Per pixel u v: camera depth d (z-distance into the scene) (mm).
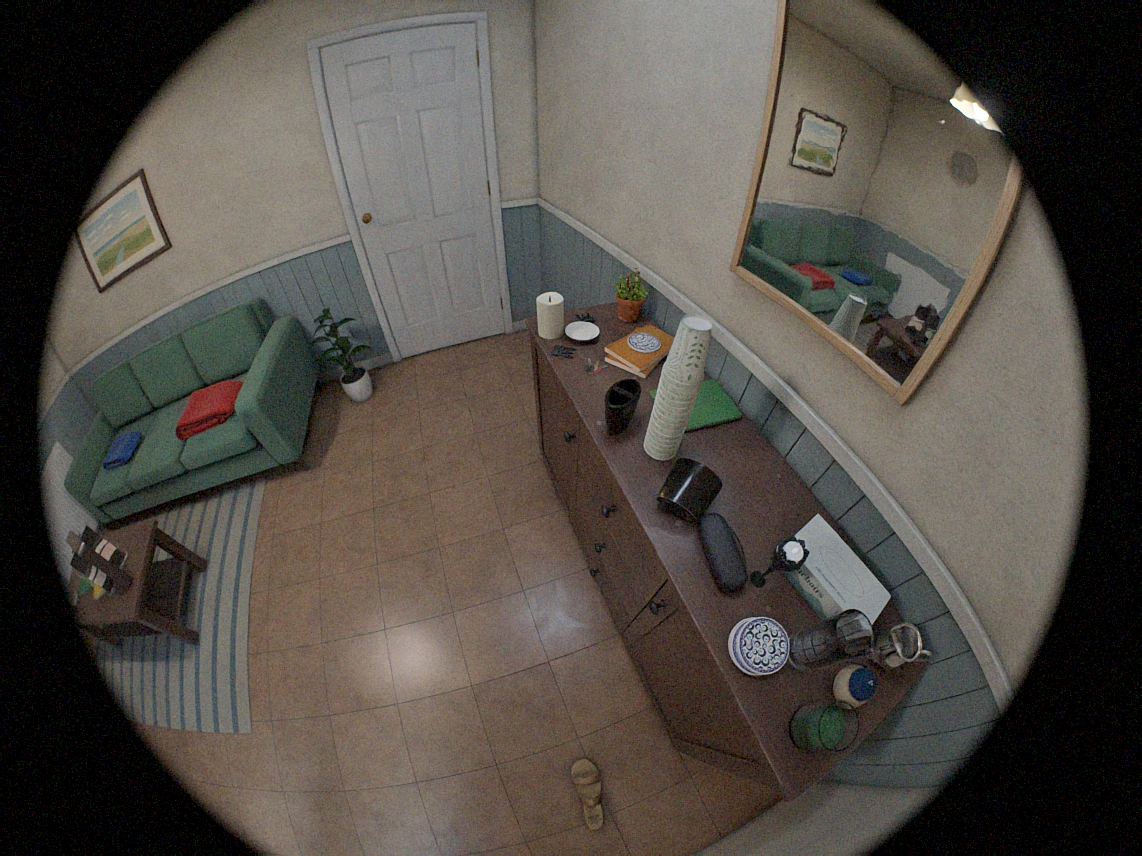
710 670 553
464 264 2065
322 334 1977
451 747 908
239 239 1358
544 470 1726
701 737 652
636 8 619
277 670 1002
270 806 601
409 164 1516
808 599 532
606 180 1174
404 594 1291
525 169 1759
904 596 484
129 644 833
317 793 702
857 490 586
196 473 1329
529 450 1811
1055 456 201
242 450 1354
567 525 1525
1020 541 258
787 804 660
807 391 672
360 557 1389
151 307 1269
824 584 494
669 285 1036
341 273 1774
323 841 565
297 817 606
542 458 1776
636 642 1001
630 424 849
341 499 1588
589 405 893
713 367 961
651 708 1008
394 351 2281
